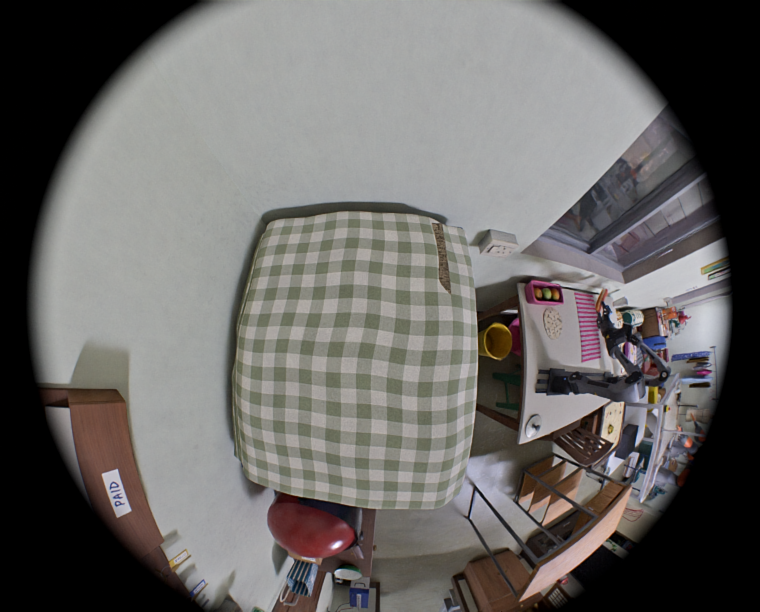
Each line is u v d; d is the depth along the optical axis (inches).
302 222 14.35
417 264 13.06
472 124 7.34
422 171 12.10
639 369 6.54
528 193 11.45
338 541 7.75
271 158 10.28
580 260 20.83
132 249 4.00
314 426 10.19
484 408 37.14
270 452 9.43
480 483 39.76
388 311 12.20
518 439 20.89
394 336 11.76
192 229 8.64
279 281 12.87
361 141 9.78
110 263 2.67
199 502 4.59
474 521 33.56
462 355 11.50
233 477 9.72
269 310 12.24
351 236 13.80
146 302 5.44
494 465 41.57
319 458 9.52
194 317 9.80
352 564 10.14
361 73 4.91
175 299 7.91
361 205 16.42
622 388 7.88
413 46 3.14
